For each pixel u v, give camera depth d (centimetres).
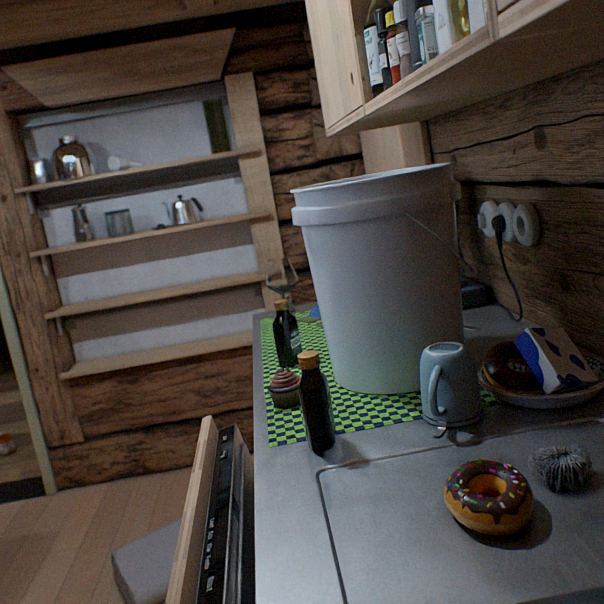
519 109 119.1
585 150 97.9
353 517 70.2
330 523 69.8
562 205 108.8
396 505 71.0
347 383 107.4
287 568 62.3
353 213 95.0
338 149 272.7
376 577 59.7
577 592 53.6
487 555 60.1
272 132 274.9
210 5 250.3
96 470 291.4
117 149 281.7
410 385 101.6
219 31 262.2
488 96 123.7
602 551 57.9
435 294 99.7
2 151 265.3
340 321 103.8
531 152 116.2
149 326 295.8
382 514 69.8
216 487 99.2
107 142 280.9
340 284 101.2
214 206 288.5
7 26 249.1
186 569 74.8
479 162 143.6
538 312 126.7
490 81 92.1
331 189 96.9
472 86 95.2
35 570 230.3
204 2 244.8
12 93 262.2
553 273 115.6
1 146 264.9
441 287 100.3
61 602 208.7
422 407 90.9
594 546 58.7
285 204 279.1
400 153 206.3
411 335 99.7
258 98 271.8
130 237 269.4
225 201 288.4
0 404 450.5
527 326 126.6
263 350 142.5
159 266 291.4
